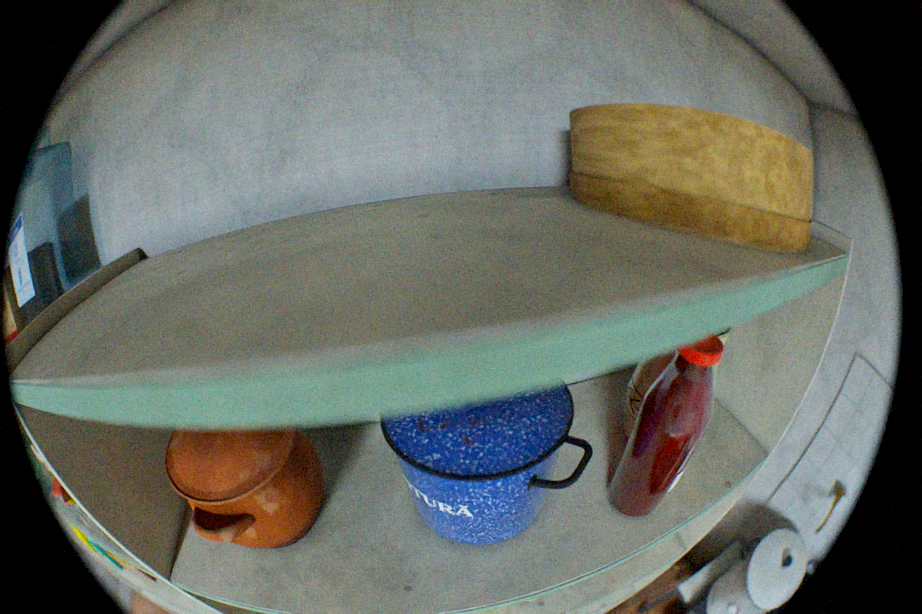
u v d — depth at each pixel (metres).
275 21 0.245
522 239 0.169
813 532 0.338
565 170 0.392
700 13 0.283
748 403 0.352
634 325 0.097
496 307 0.102
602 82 0.348
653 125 0.167
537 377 0.097
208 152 0.298
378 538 0.310
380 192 0.366
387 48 0.296
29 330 0.087
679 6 0.281
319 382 0.084
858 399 0.333
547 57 0.326
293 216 0.347
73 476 0.105
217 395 0.080
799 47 0.160
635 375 0.380
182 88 0.247
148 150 0.264
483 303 0.105
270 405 0.085
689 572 1.039
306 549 0.285
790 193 0.125
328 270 0.148
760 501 0.751
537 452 0.241
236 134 0.298
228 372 0.080
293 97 0.299
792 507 0.534
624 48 0.323
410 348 0.088
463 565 0.276
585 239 0.165
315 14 0.254
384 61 0.300
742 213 0.146
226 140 0.298
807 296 0.235
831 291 0.189
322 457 0.425
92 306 0.158
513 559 0.276
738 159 0.135
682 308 0.099
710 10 0.263
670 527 0.261
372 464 0.416
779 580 0.281
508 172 0.384
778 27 0.159
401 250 0.166
